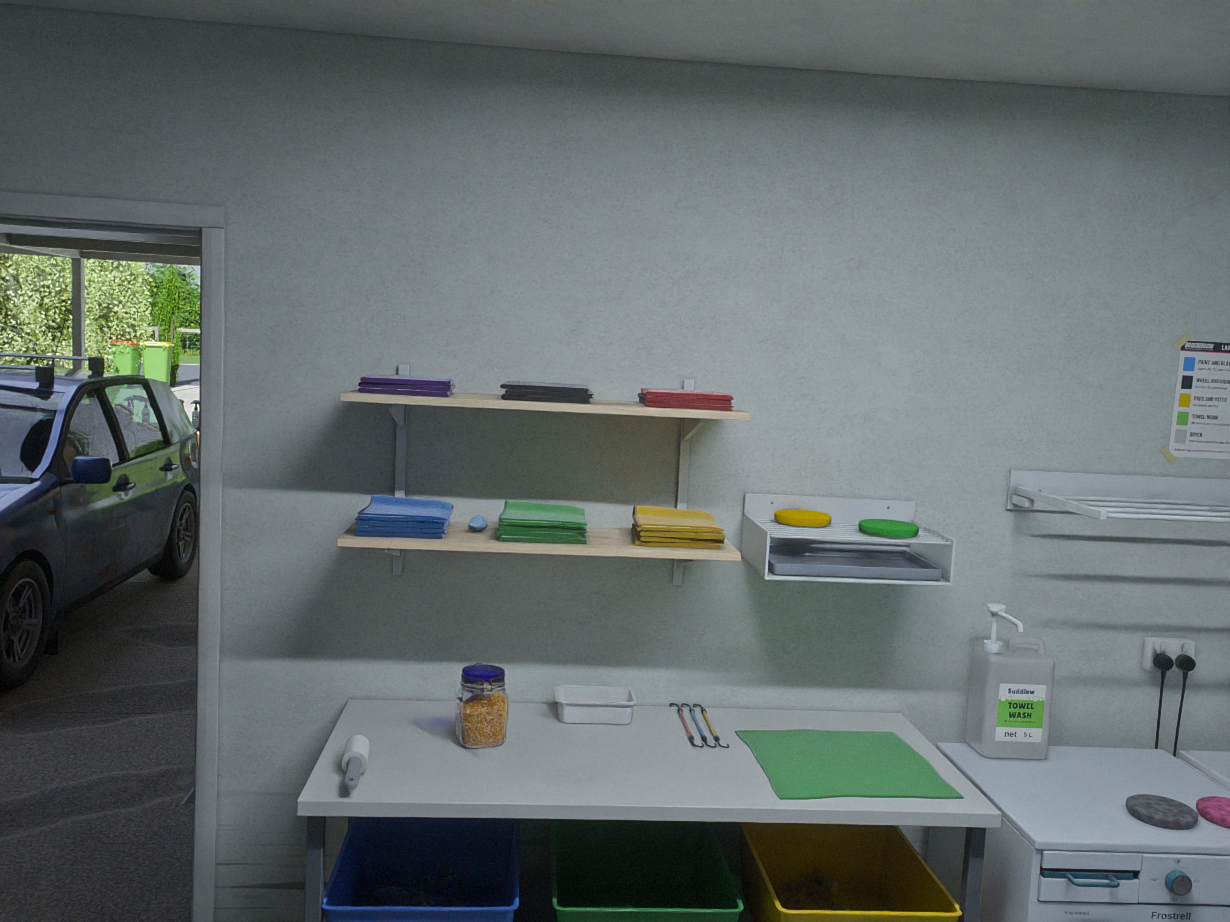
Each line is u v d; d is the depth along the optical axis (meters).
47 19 2.552
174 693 5.502
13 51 2.554
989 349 2.817
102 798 4.267
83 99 2.577
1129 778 2.674
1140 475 2.879
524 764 2.413
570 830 2.773
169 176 2.611
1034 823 2.378
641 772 2.402
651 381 2.757
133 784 4.406
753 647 2.857
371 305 2.681
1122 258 2.817
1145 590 2.924
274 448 2.702
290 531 2.728
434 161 2.655
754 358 2.771
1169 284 2.835
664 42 2.530
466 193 2.669
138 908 3.487
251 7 2.445
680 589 2.824
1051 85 2.752
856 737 2.690
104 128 2.588
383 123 2.635
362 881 2.714
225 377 2.673
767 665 2.866
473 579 2.778
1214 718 2.981
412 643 2.785
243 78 2.599
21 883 3.612
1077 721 2.952
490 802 2.207
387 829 2.735
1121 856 2.310
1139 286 2.829
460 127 2.650
